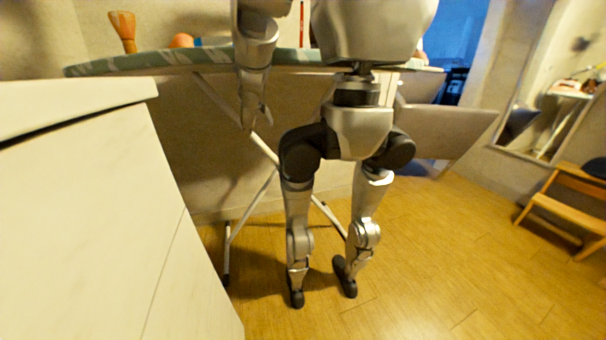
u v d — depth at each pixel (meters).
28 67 0.324
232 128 0.821
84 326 0.073
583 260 0.663
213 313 0.282
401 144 0.346
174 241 0.201
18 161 0.058
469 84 1.256
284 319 0.600
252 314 0.613
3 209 0.051
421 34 0.234
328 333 0.558
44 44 0.362
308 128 0.345
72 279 0.074
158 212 0.177
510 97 1.099
